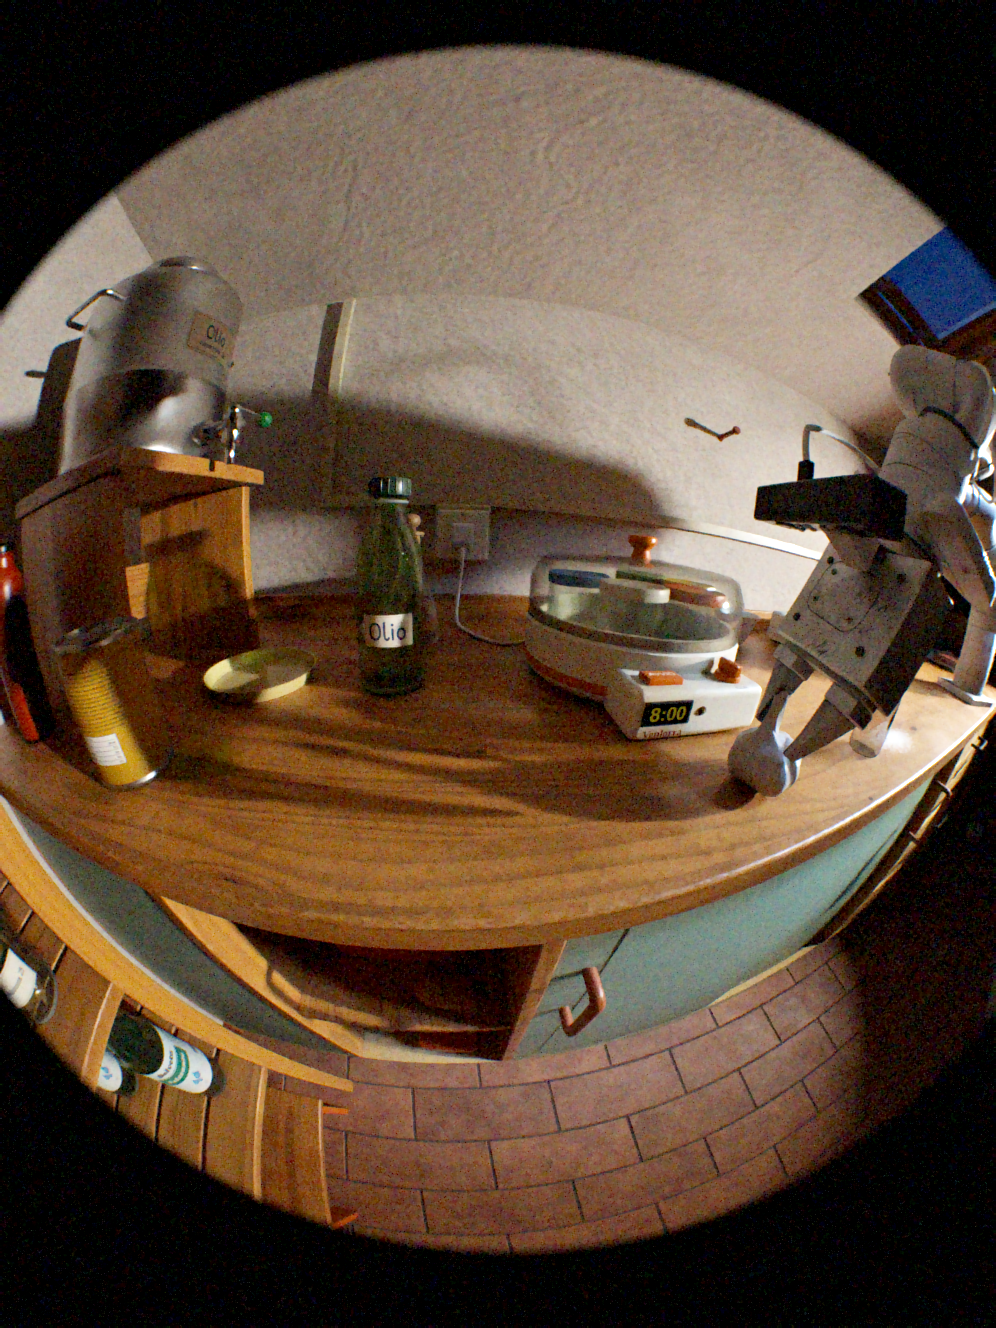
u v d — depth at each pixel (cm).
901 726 27.8
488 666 42.7
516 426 55.4
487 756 25.5
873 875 47.4
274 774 20.6
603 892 14.6
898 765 20.9
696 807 20.2
